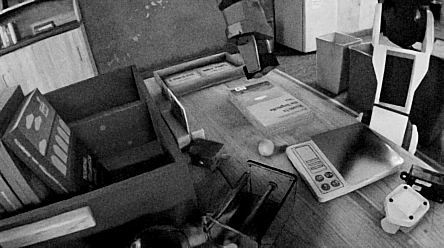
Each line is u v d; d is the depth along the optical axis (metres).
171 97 0.534
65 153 0.314
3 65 1.809
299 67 2.668
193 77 0.769
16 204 0.260
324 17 2.817
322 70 2.143
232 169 0.441
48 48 1.950
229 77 0.743
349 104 1.938
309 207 0.349
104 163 0.474
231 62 0.847
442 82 1.133
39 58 1.946
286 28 3.091
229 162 0.458
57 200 0.332
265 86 0.634
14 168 0.242
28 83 1.990
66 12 2.203
